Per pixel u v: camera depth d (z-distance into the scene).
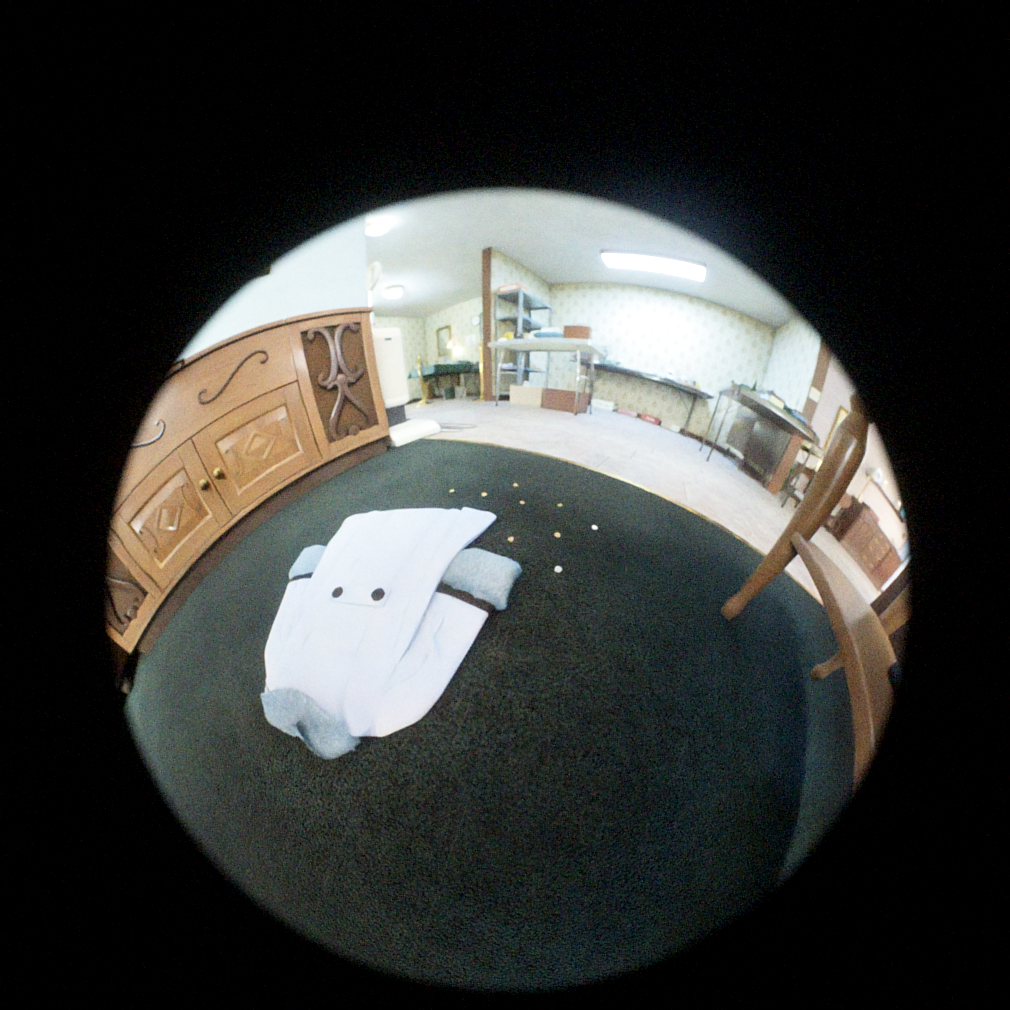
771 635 0.254
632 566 0.358
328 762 0.160
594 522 0.440
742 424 1.224
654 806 0.138
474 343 3.016
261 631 0.255
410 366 3.560
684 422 2.315
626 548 0.389
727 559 0.391
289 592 0.299
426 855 0.113
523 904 0.080
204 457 0.206
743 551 0.421
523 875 0.104
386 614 0.278
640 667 0.245
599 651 0.261
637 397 2.503
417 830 0.131
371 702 0.205
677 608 0.301
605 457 0.767
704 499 0.613
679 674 0.233
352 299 0.361
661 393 2.219
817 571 0.093
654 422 2.397
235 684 0.185
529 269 1.132
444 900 0.079
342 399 0.530
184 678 0.145
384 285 1.060
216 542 0.366
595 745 0.191
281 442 0.434
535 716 0.214
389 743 0.187
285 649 0.234
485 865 0.112
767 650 0.236
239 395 0.205
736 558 0.397
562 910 0.071
